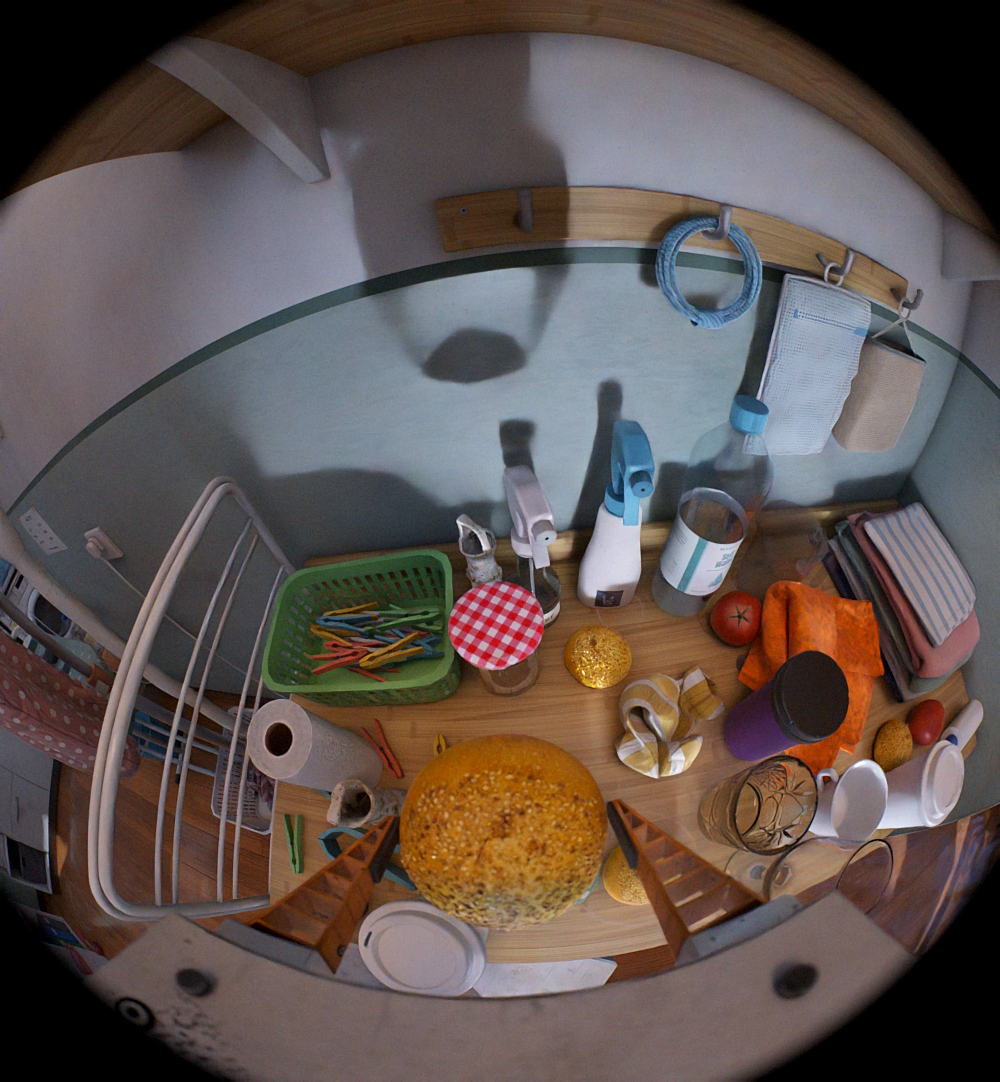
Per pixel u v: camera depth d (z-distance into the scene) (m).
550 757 0.107
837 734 0.253
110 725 0.155
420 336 0.281
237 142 0.112
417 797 0.100
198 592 0.598
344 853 0.082
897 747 0.194
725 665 0.362
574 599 0.454
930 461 0.297
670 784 0.294
